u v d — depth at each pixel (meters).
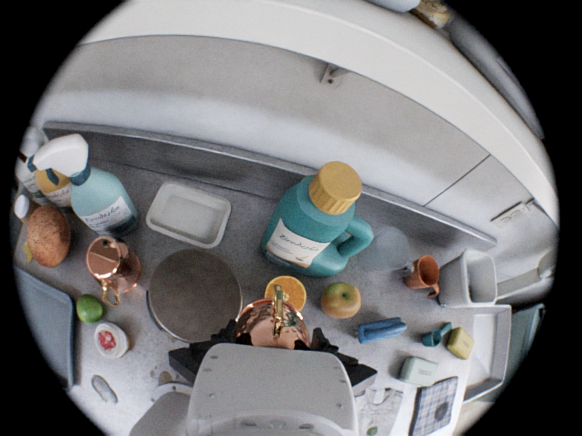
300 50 0.065
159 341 0.363
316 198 0.281
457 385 0.429
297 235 0.330
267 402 0.101
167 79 0.285
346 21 0.053
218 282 0.333
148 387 0.320
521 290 0.564
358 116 0.313
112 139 0.383
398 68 0.063
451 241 0.546
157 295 0.304
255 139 0.392
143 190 0.457
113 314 0.354
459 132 0.281
